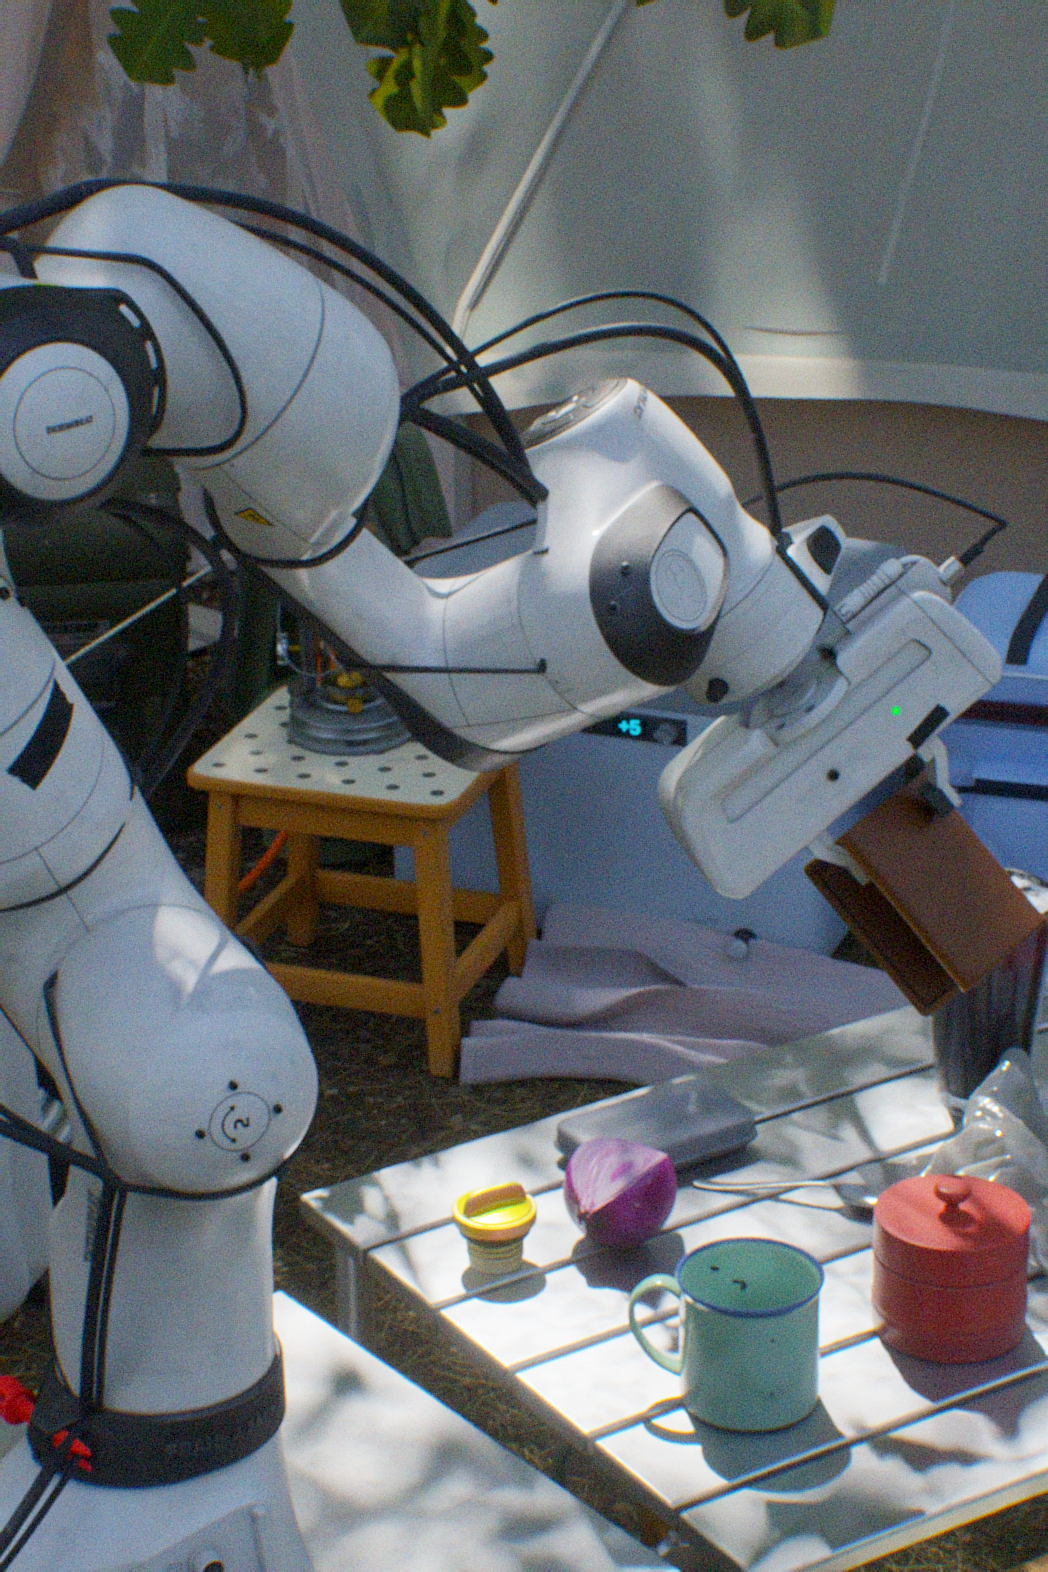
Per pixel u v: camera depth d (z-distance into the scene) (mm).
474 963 4288
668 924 4465
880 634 2031
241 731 4312
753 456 4936
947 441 4868
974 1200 2222
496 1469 2057
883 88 4999
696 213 4955
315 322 1741
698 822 2027
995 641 4307
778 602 1987
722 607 1974
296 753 4249
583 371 4849
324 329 1744
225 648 1855
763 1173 2410
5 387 1595
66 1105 1790
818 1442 2124
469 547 4589
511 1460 2065
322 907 4668
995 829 4315
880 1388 2175
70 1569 1847
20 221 1714
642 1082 4199
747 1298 2187
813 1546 2032
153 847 1821
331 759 4232
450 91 2957
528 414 4990
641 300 4910
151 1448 1853
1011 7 5013
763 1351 2111
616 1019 4318
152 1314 1830
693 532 1923
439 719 1953
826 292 4874
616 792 4440
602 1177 2313
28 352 1599
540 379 4851
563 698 1917
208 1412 1857
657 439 1949
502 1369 2204
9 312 1605
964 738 4336
